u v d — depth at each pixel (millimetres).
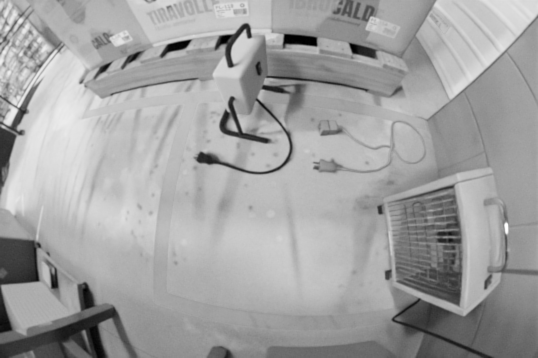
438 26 429
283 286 396
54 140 519
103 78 429
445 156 418
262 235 424
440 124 431
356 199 440
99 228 423
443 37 431
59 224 420
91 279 381
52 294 286
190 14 321
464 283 155
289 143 469
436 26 444
